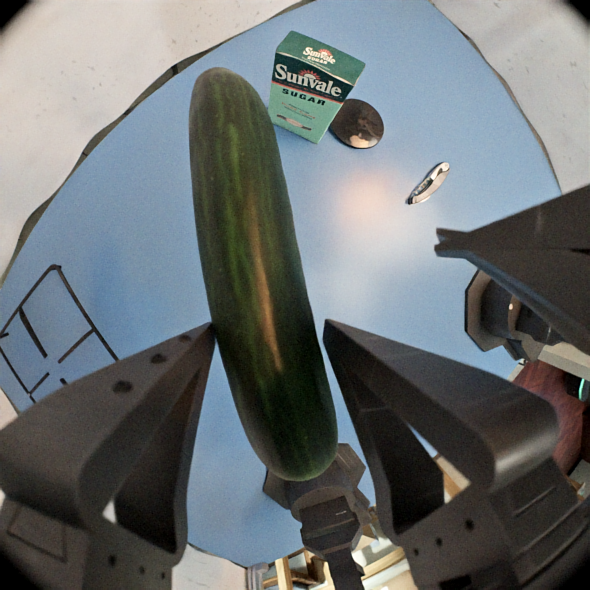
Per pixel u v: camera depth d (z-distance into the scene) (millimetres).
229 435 444
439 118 416
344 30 362
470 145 434
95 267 366
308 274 423
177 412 67
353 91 387
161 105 343
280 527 504
